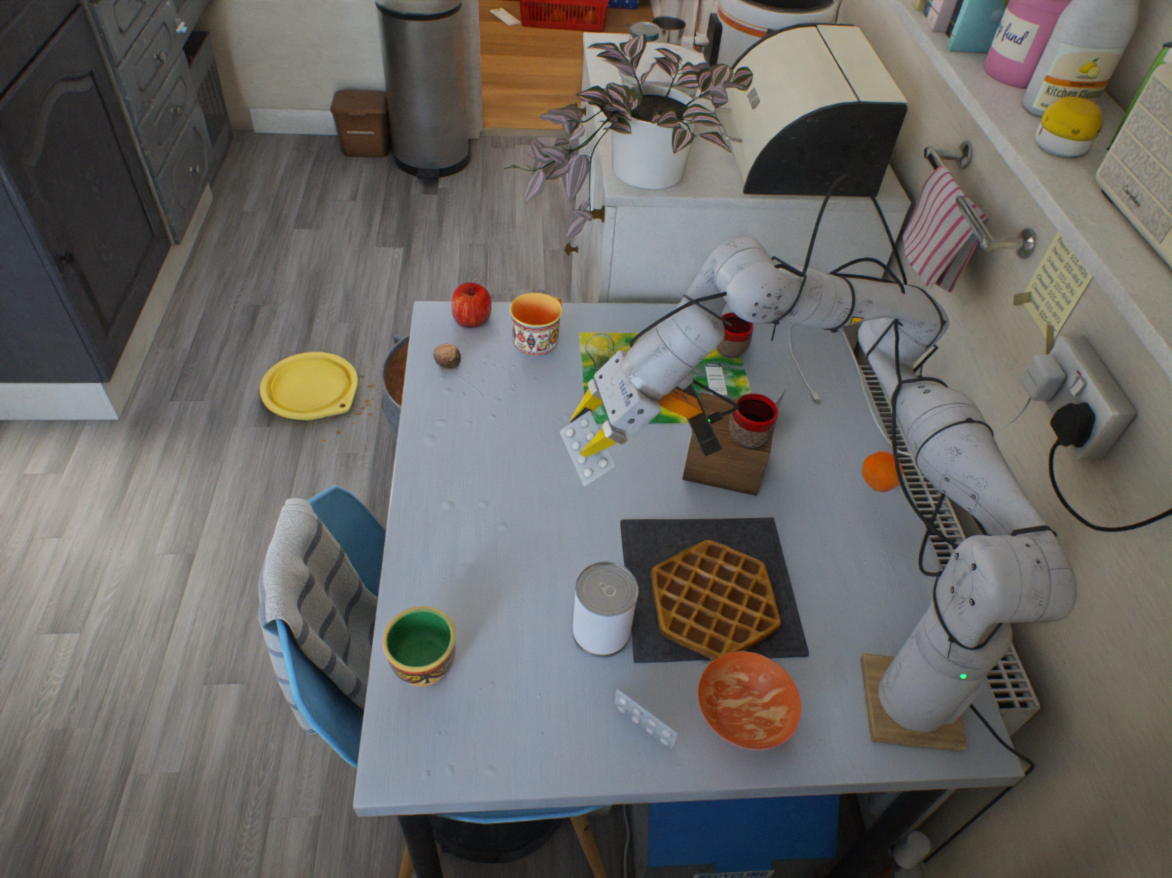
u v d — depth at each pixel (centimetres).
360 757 102.5
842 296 105.1
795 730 108.6
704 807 146.4
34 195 189.1
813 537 129.6
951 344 147.5
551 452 137.6
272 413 239.7
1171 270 82.1
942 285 139.7
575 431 113.6
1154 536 101.1
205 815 166.9
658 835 146.3
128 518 212.5
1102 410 104.8
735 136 163.6
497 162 339.1
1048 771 121.6
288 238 295.4
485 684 109.9
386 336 264.8
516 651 113.3
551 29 428.5
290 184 318.1
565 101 377.8
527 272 291.9
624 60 151.9
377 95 327.6
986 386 136.7
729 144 168.3
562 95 381.5
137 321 245.8
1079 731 114.8
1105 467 109.3
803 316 103.7
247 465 226.4
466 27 317.1
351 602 129.2
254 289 275.6
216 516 214.7
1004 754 108.4
